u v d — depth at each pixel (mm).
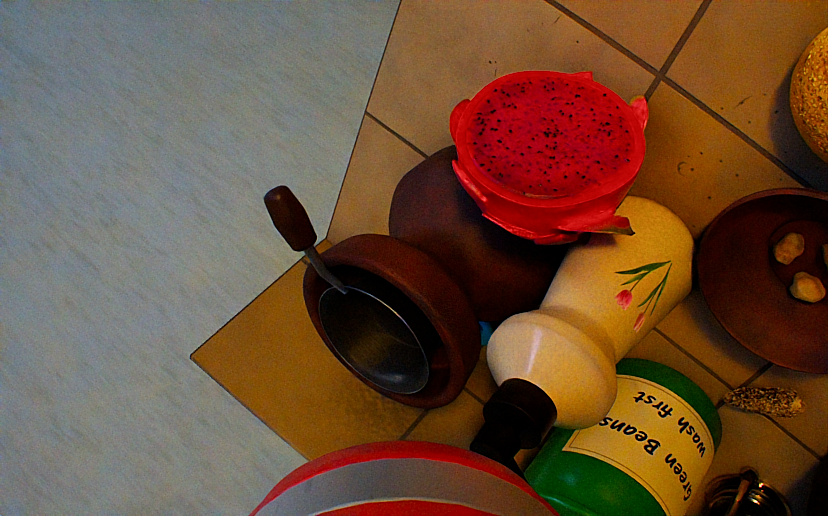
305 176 689
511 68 445
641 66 394
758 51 351
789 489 500
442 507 124
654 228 414
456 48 459
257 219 650
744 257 408
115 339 558
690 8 359
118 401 532
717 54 365
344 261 428
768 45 346
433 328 442
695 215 427
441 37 461
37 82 673
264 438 546
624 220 372
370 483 134
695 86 382
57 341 544
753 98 366
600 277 397
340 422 560
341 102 751
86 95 679
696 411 486
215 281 607
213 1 791
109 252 597
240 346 574
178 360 562
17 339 536
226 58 747
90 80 690
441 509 123
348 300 470
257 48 766
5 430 497
